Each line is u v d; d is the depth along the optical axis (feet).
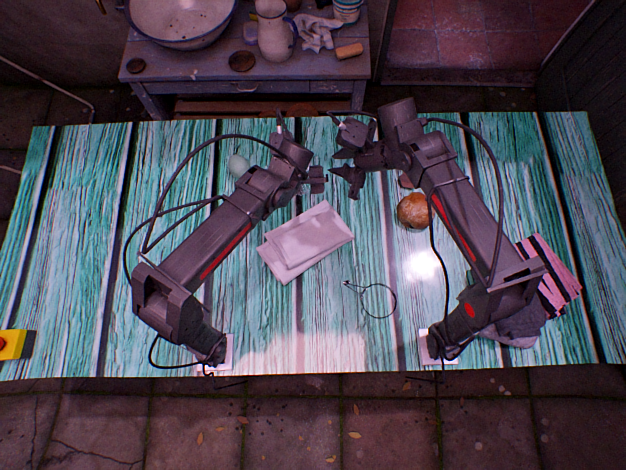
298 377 5.067
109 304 3.057
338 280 3.098
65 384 5.063
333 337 2.954
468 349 2.915
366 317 3.000
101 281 3.119
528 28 6.972
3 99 6.570
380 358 2.901
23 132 6.365
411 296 3.050
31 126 6.404
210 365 2.673
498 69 6.674
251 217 1.835
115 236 3.244
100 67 6.248
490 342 2.929
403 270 3.119
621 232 3.203
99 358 2.922
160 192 3.372
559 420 4.853
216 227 1.772
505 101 6.451
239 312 3.024
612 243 3.173
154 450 4.798
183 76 4.170
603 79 4.906
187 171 3.436
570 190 3.335
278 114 2.333
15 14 5.492
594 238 3.189
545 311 2.860
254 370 2.884
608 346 2.905
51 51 5.968
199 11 4.460
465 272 3.109
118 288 3.098
